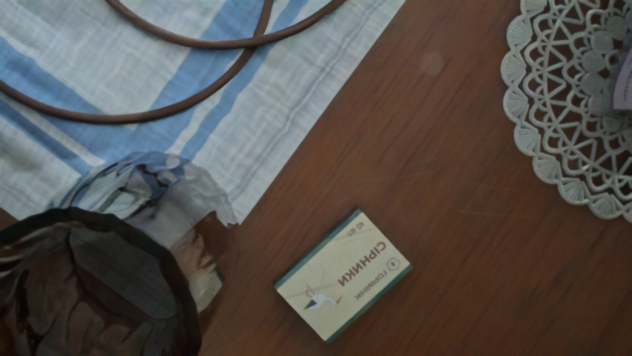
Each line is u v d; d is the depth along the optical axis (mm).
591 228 479
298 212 479
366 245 466
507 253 479
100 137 479
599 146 480
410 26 482
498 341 477
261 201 480
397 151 480
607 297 478
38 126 480
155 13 481
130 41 481
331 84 480
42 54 481
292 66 480
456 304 478
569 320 477
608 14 482
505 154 480
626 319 477
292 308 478
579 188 478
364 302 465
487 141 480
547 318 477
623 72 453
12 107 480
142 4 481
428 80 481
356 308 465
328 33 481
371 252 466
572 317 477
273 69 480
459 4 483
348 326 478
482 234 479
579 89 480
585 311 478
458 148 480
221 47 473
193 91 480
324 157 480
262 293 478
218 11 481
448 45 482
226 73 476
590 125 481
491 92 481
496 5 483
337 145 481
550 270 478
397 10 481
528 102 481
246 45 472
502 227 479
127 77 480
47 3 482
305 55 480
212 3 481
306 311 465
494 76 481
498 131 481
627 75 446
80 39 481
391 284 465
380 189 480
